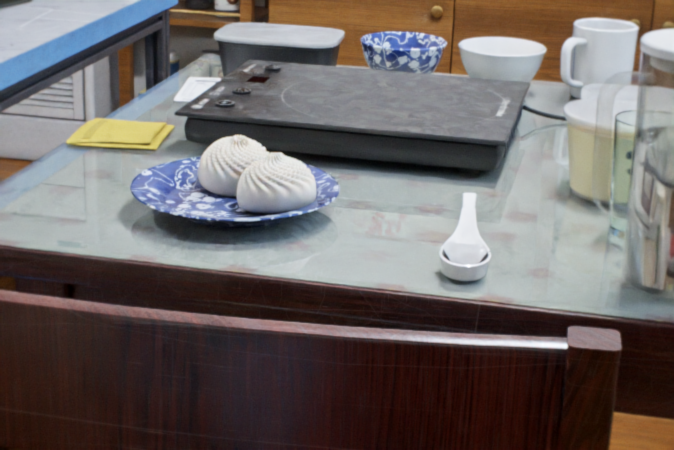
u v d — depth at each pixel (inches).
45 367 28.74
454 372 27.26
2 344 28.83
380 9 135.27
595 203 52.03
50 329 28.40
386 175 54.74
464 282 43.69
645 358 43.75
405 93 60.03
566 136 61.35
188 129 56.17
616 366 26.60
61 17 67.00
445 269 43.29
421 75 63.58
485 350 27.07
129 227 47.81
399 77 63.04
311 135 54.97
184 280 44.39
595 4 130.13
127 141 56.81
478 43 69.48
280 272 44.06
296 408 27.91
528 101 67.53
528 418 27.55
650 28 130.35
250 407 28.05
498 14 132.65
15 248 45.64
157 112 63.30
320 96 59.03
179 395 28.25
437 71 135.99
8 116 153.16
